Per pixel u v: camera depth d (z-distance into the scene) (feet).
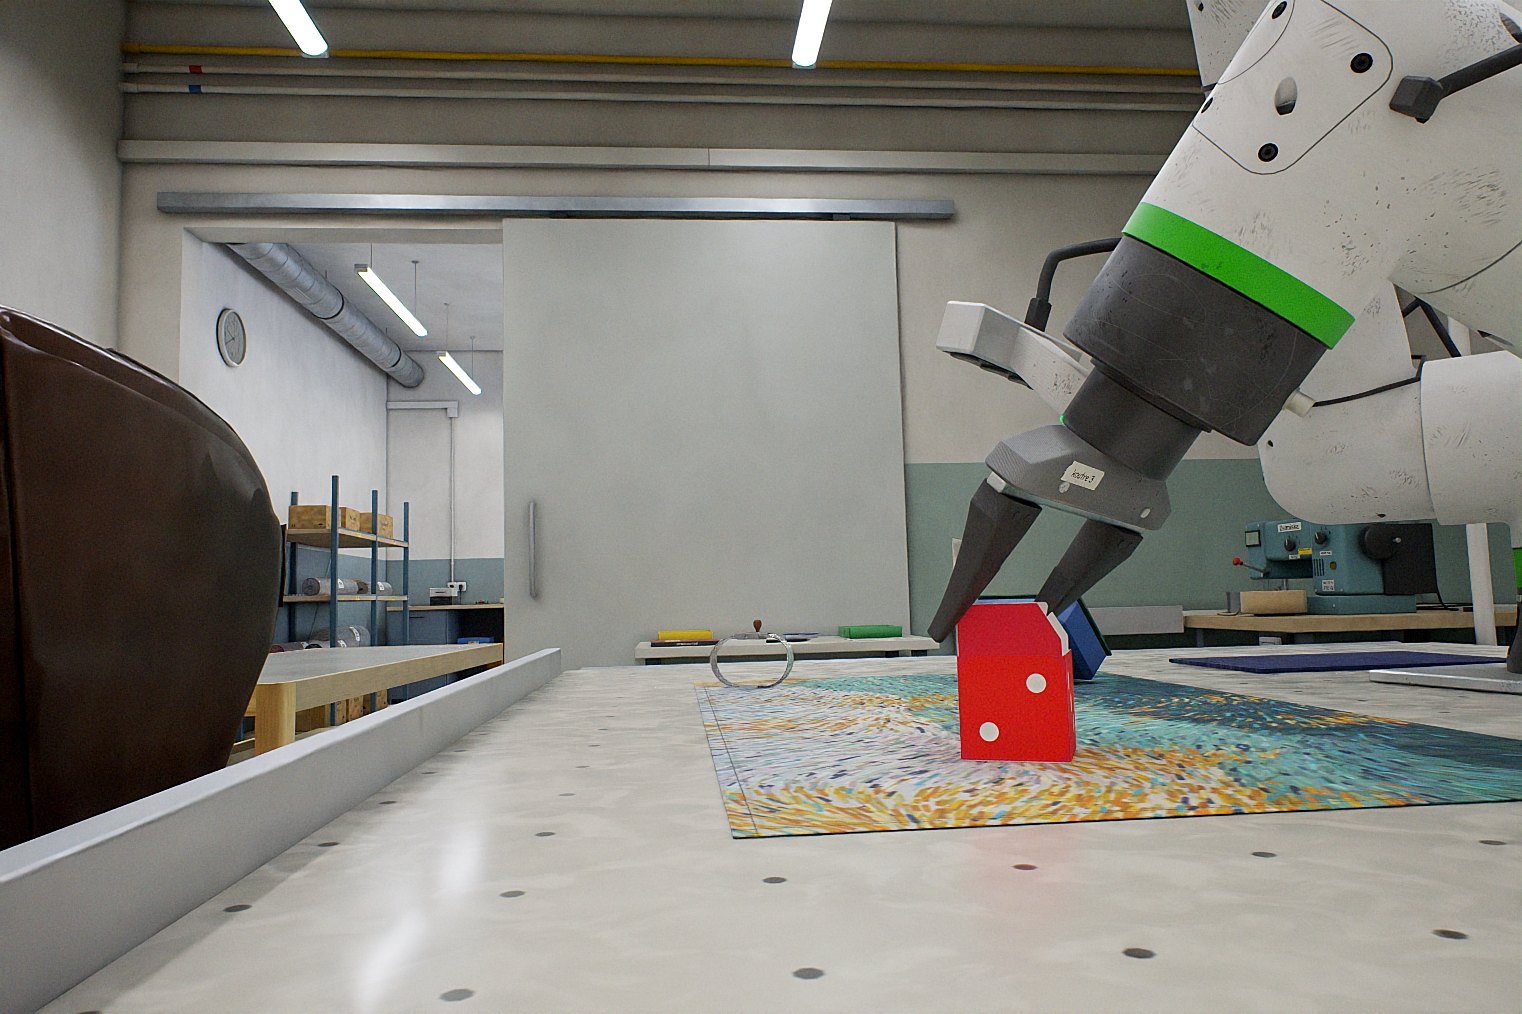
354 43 11.774
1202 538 12.158
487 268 24.989
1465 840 1.053
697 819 1.253
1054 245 12.326
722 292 11.715
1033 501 1.531
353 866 1.068
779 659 11.392
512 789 1.491
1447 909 0.833
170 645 2.135
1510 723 1.898
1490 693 2.408
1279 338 1.354
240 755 7.549
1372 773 1.416
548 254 11.572
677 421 11.532
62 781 1.813
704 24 12.179
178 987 0.735
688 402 11.563
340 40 11.762
